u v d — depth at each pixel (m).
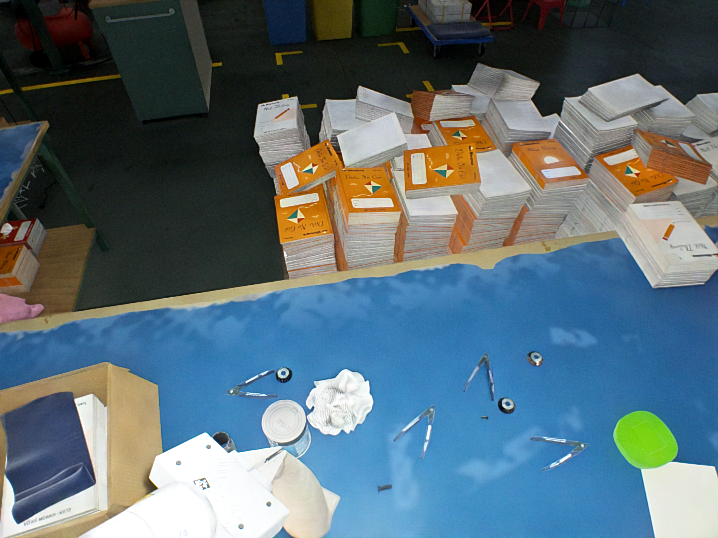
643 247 1.243
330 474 0.905
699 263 1.143
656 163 1.475
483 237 1.579
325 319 1.157
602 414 0.982
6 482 0.783
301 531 0.708
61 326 1.142
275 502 0.463
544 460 0.918
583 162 1.681
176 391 1.025
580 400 1.005
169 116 3.176
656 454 0.883
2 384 1.031
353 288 1.223
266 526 0.431
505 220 1.540
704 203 1.581
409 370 1.060
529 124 1.608
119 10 2.589
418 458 0.925
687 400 0.999
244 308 1.180
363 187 1.462
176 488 0.407
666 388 1.020
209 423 0.975
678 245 1.172
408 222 1.463
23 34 3.658
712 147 1.629
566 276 1.248
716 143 1.636
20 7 3.545
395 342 1.111
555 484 0.886
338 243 1.711
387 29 4.175
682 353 1.081
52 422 0.857
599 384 1.030
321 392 0.964
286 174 1.650
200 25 3.445
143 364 1.071
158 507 0.379
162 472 0.447
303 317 1.161
